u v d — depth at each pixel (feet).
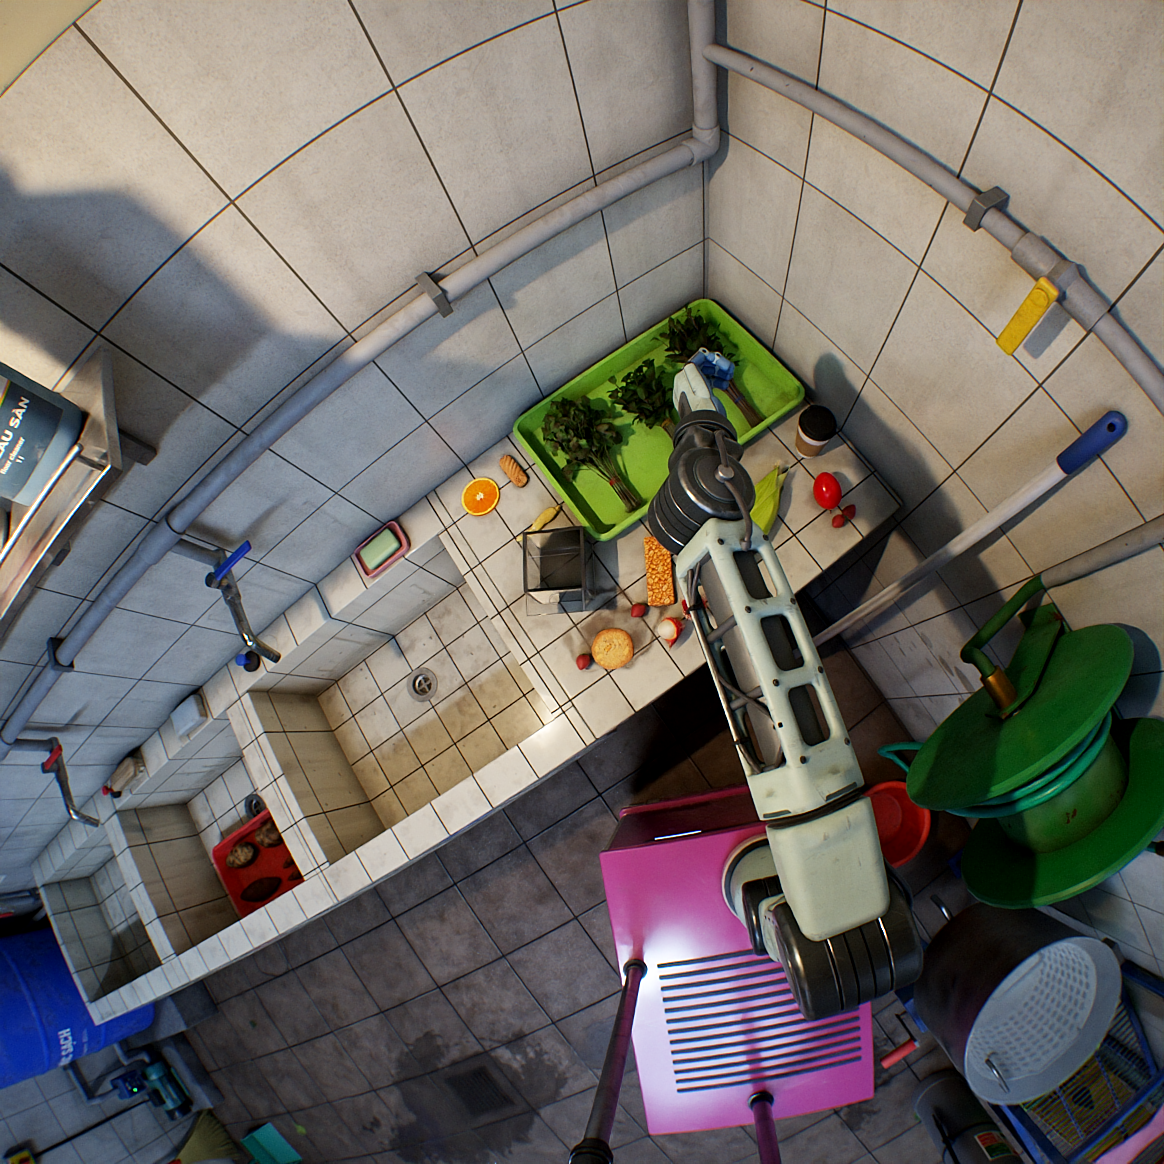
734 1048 2.894
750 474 3.083
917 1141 3.673
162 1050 5.262
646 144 2.022
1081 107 0.687
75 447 0.955
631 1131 4.427
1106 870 1.176
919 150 1.276
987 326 1.567
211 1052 5.460
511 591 3.205
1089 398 1.311
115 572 2.194
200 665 3.321
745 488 1.515
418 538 3.400
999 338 1.322
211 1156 4.496
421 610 4.173
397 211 1.730
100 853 3.937
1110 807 1.373
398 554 3.341
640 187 2.054
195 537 2.429
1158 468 1.161
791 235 2.214
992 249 1.316
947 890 4.471
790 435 3.087
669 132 2.010
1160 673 1.504
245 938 3.045
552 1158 4.465
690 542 1.539
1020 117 0.873
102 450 1.081
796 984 1.128
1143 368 0.949
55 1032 3.384
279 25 0.903
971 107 0.984
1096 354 1.184
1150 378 0.941
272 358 1.943
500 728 3.908
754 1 1.248
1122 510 1.405
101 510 1.881
